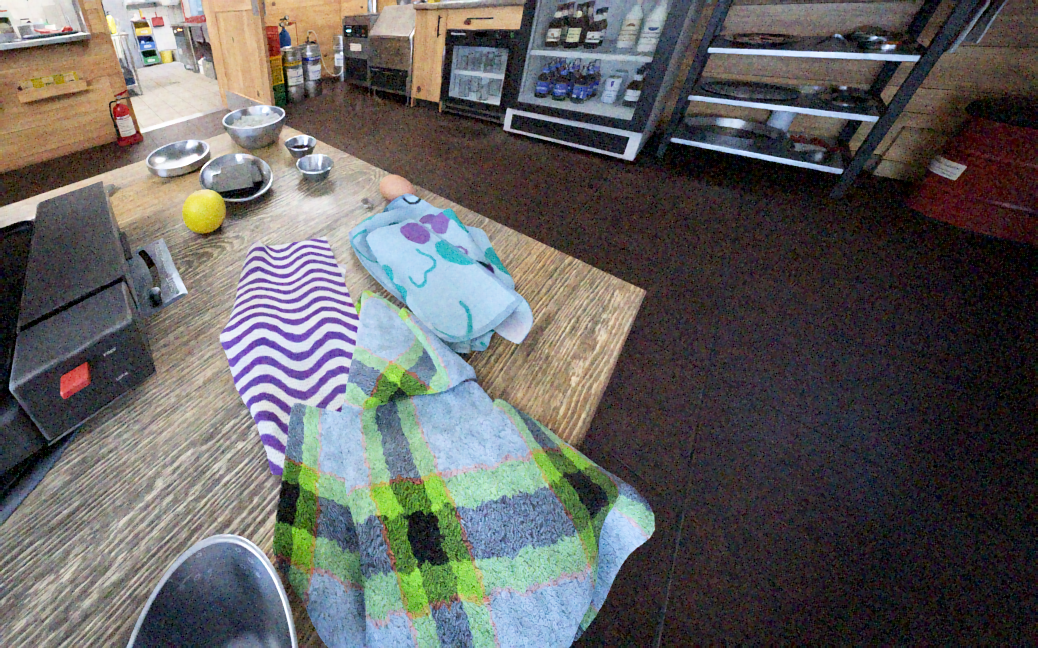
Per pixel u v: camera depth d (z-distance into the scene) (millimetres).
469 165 1838
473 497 174
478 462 184
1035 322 842
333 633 156
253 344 287
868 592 519
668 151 1764
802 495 617
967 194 1096
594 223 1325
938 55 1078
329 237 429
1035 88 1153
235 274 386
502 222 1384
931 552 546
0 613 178
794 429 702
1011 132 1020
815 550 559
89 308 262
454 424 205
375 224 423
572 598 154
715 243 1173
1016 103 1047
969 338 824
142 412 261
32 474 229
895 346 824
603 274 336
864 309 914
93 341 236
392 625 149
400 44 2721
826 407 730
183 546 194
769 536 578
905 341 832
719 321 923
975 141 1081
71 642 168
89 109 2617
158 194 575
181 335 320
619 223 1311
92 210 392
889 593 516
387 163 1954
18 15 5574
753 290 997
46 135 2493
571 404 238
